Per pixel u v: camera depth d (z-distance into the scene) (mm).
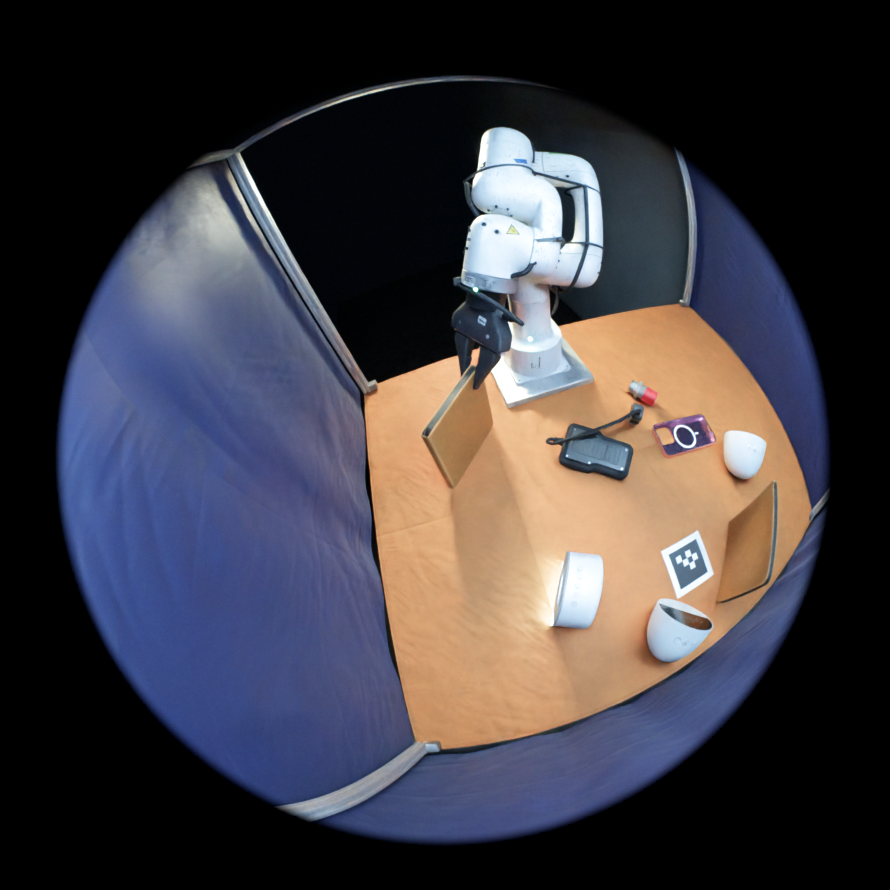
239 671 163
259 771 86
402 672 412
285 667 217
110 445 107
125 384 129
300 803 75
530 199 291
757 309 351
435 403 682
